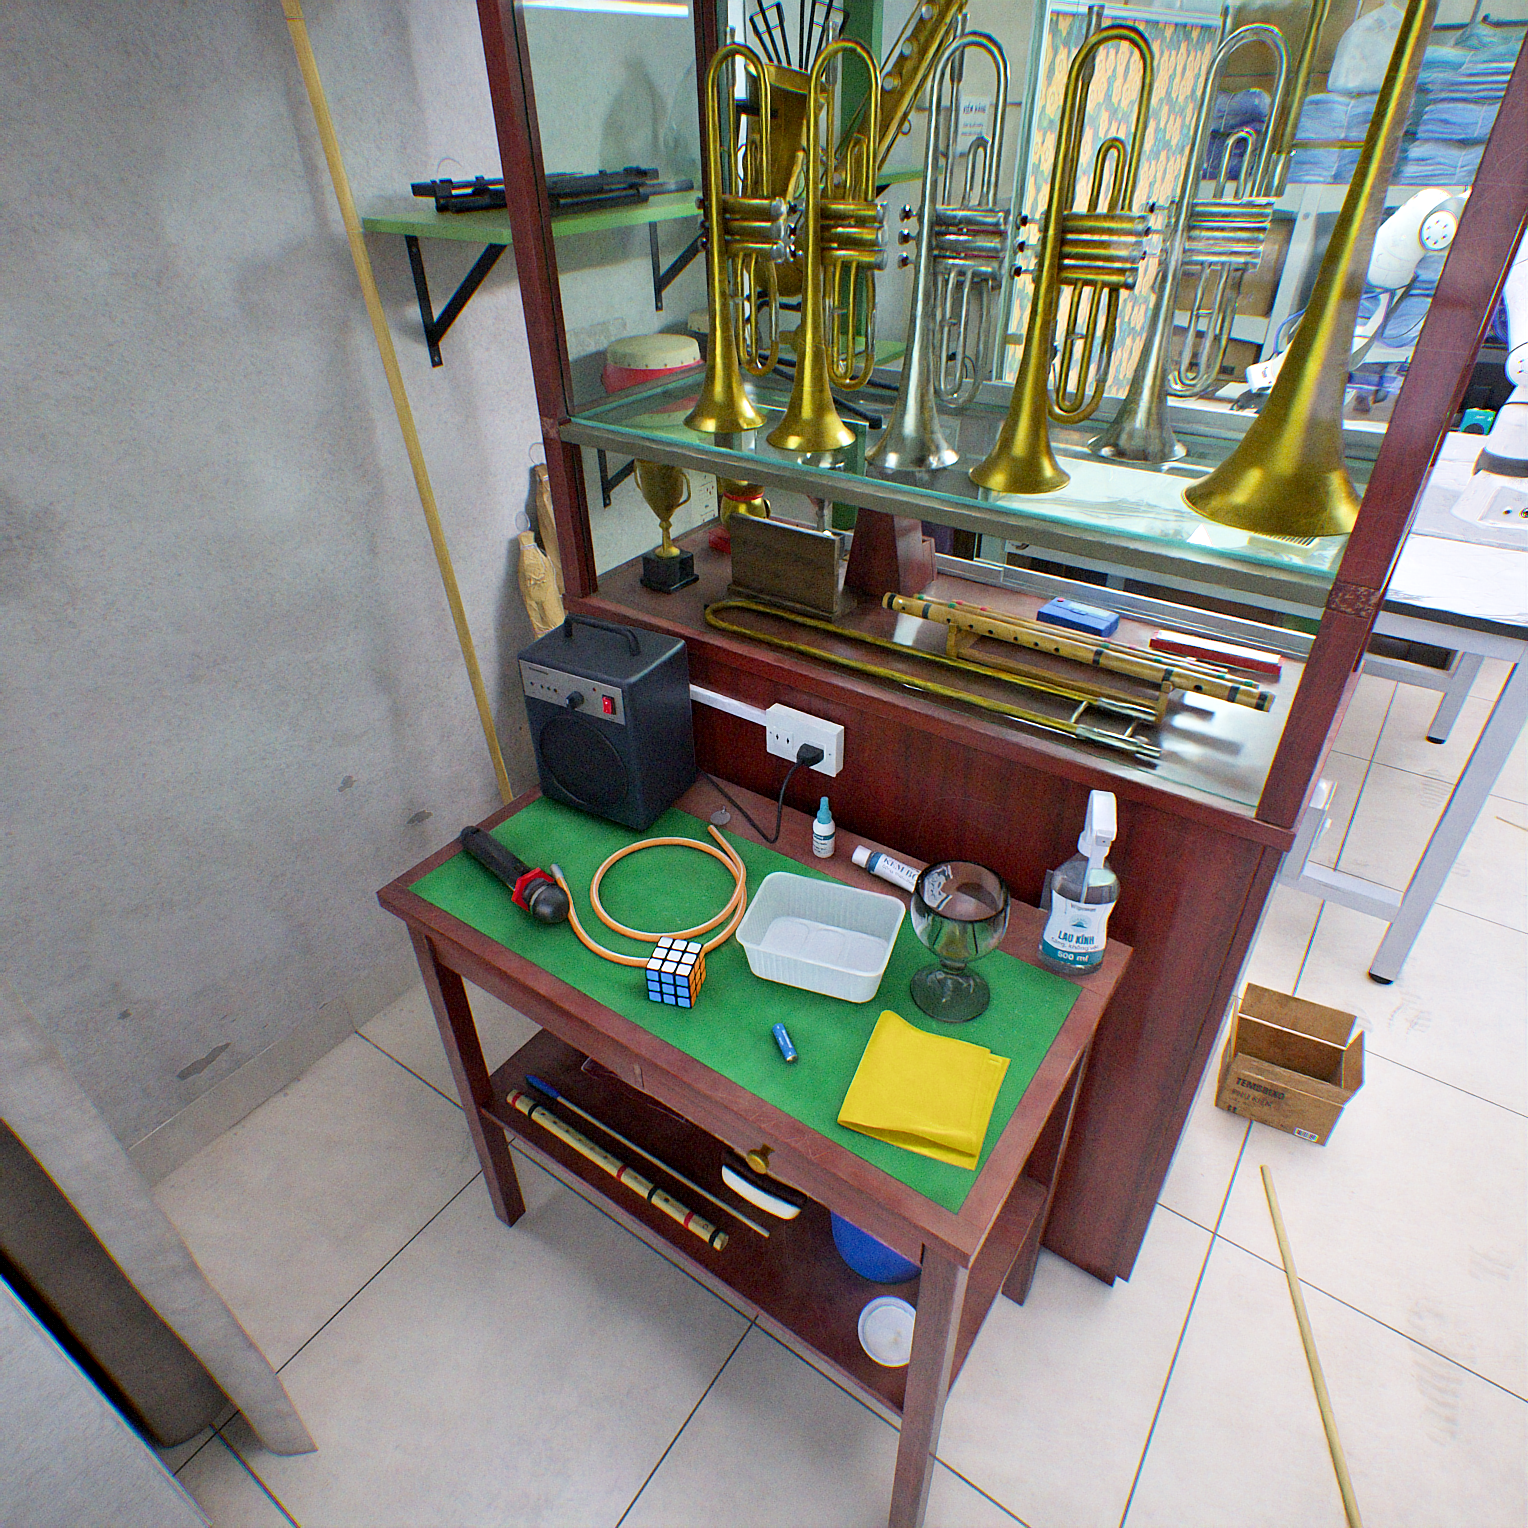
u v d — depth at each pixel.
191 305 1.460
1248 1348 1.615
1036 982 1.195
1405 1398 1.555
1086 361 1.097
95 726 1.533
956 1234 0.936
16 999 0.947
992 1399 1.556
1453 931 2.390
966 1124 1.026
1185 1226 1.785
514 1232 1.792
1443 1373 1.584
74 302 1.343
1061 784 1.234
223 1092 1.942
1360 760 2.990
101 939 1.647
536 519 2.148
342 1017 2.135
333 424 1.697
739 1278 1.370
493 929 1.284
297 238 1.554
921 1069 1.085
